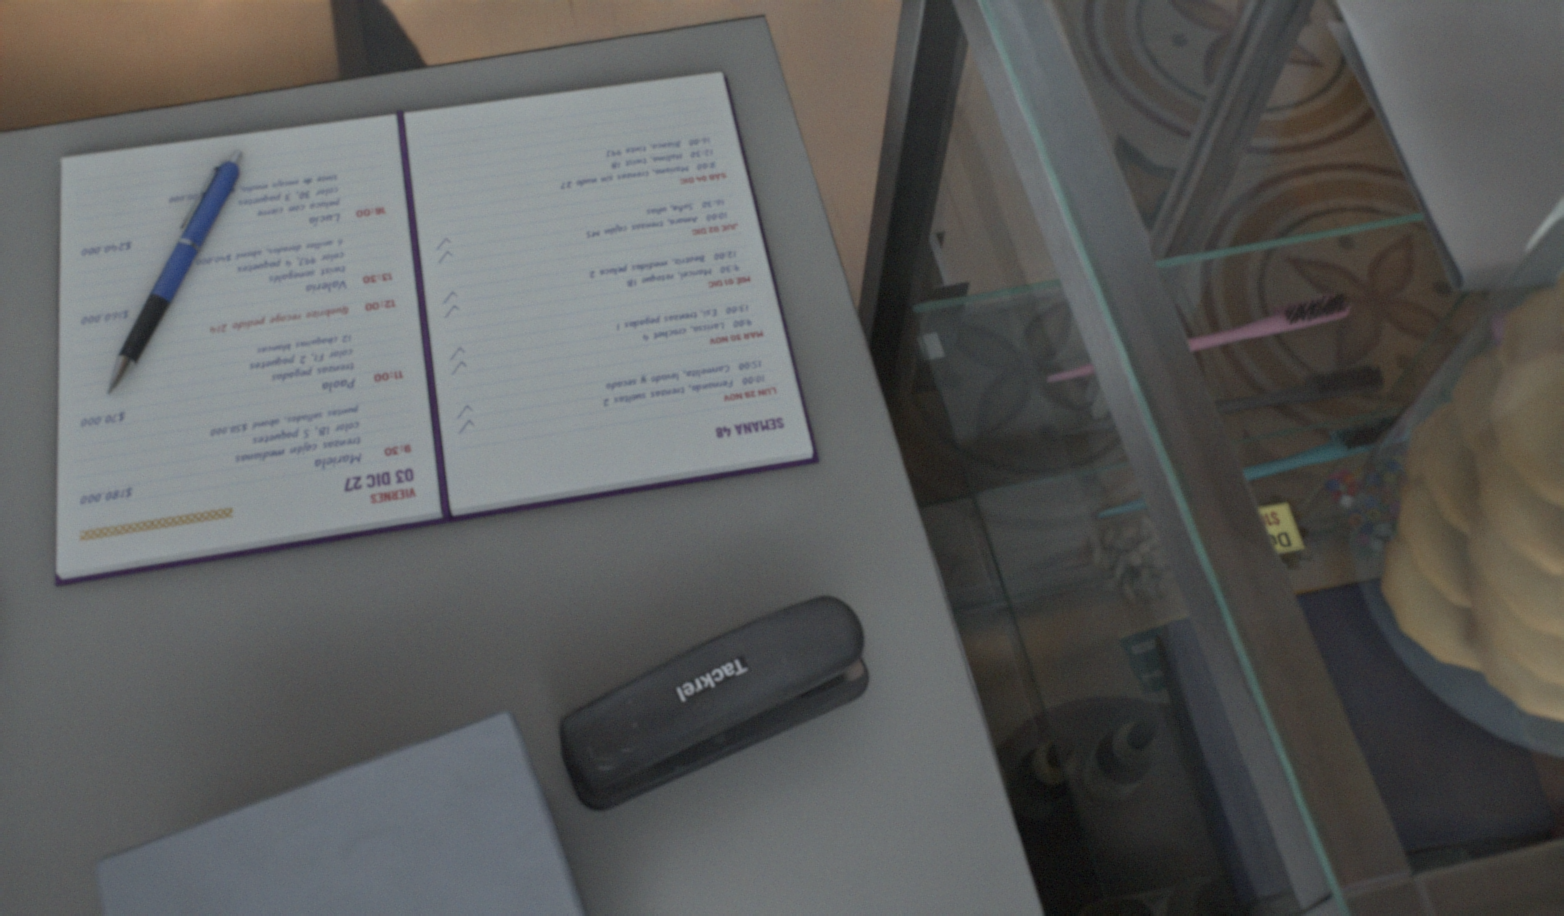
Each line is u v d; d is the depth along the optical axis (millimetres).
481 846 523
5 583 666
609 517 690
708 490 698
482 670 655
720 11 1564
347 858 520
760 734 639
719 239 752
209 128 783
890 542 689
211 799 626
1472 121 536
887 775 640
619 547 683
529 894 517
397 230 748
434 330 723
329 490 683
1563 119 540
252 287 730
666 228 754
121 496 678
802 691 614
